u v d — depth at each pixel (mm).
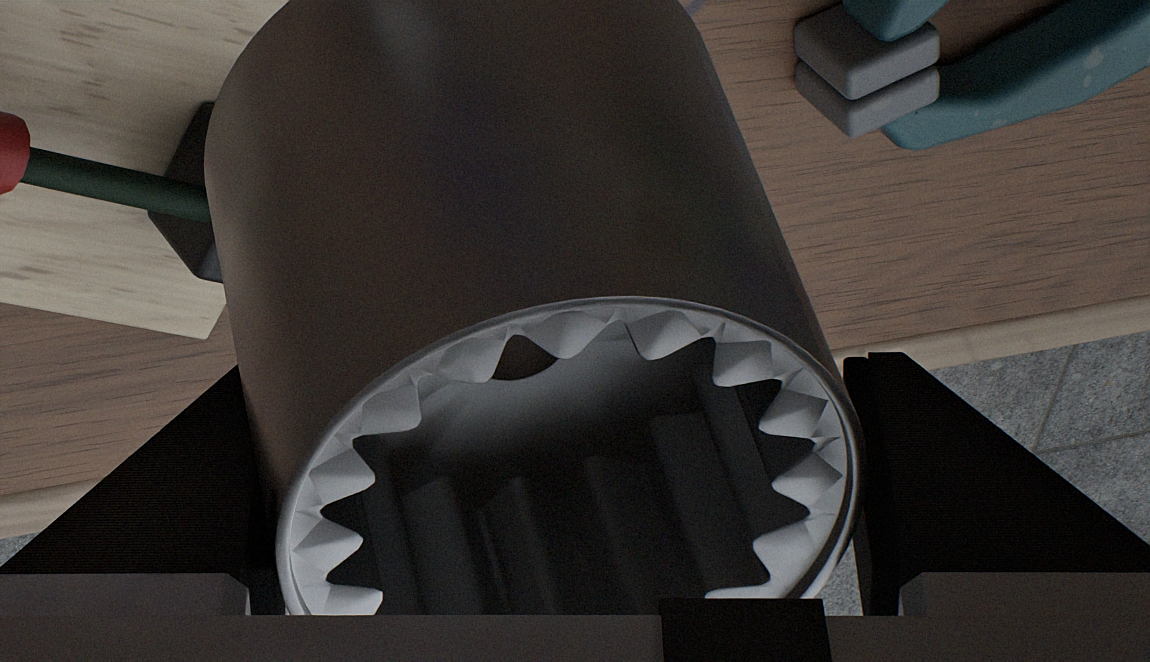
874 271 636
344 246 228
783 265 230
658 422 252
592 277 215
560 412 251
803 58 580
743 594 238
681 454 249
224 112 255
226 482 239
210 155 258
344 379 219
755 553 236
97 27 490
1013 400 2255
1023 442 2293
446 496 253
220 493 238
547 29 239
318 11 248
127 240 521
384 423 221
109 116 502
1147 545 223
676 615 199
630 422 253
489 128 229
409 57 238
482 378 219
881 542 230
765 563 236
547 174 224
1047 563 222
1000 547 224
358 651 200
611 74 236
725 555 240
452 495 253
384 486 249
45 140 499
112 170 487
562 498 258
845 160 611
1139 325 692
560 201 222
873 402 245
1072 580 216
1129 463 2371
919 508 229
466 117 231
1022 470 233
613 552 247
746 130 592
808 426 227
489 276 217
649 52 242
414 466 253
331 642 201
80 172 482
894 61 569
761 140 596
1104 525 226
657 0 251
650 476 255
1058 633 196
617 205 222
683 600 200
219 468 241
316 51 245
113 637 203
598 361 248
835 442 228
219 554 230
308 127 240
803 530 234
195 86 507
